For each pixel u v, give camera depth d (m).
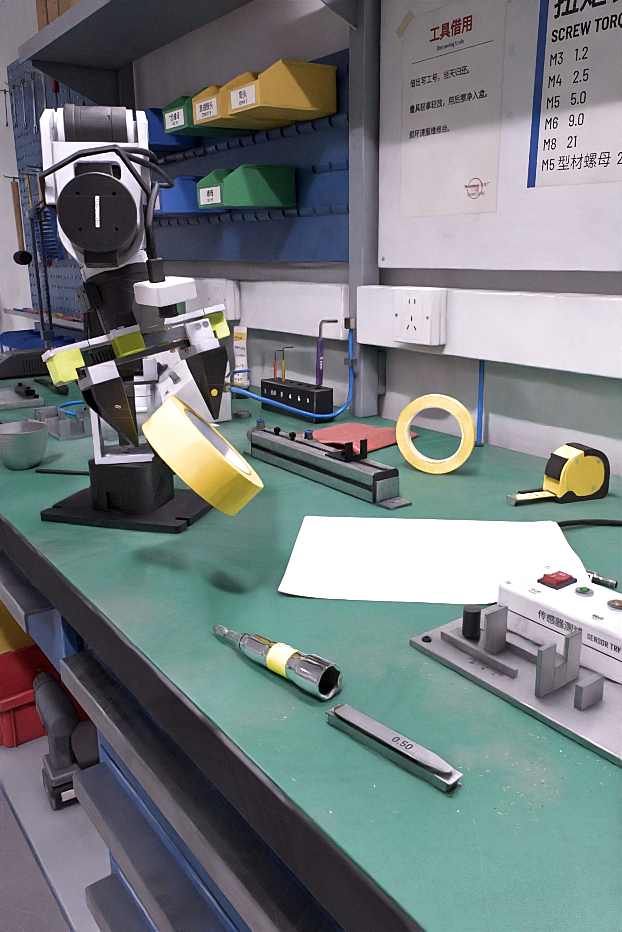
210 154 1.726
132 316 0.629
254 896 0.462
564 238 1.031
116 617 0.652
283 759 0.467
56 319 2.496
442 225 1.205
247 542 0.817
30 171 2.815
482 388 1.179
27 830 1.345
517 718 0.505
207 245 1.805
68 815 1.380
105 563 0.766
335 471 0.983
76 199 0.553
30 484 1.032
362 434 1.245
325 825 0.413
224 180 1.385
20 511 0.924
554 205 1.035
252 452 1.148
